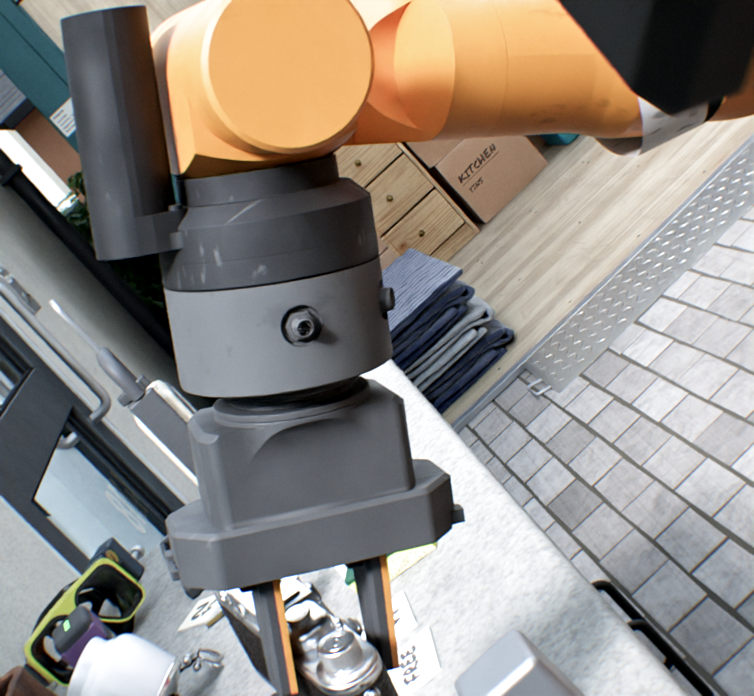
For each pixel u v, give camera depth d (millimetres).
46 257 3932
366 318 496
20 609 1622
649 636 1049
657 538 2447
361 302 493
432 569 970
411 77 542
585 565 2581
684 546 2344
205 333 485
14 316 2933
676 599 2216
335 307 484
